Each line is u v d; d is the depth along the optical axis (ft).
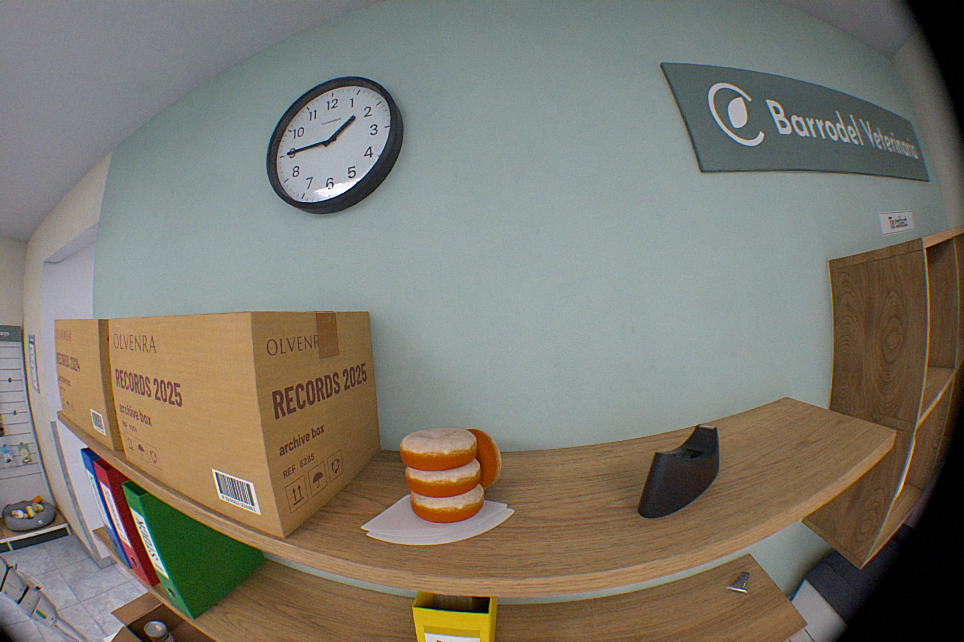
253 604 1.277
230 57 2.421
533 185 1.672
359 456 1.429
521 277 1.639
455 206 1.773
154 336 1.094
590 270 1.548
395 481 1.314
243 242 2.158
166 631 1.092
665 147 1.484
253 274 2.098
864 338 0.677
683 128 1.456
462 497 0.922
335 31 2.209
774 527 0.392
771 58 1.227
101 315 2.795
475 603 0.909
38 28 0.934
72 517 3.516
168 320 1.070
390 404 1.743
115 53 1.773
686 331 1.365
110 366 1.225
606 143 1.583
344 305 1.882
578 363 1.511
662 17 1.519
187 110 2.656
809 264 1.119
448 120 1.844
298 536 0.857
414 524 0.906
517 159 1.710
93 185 3.314
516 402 1.570
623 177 1.542
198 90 2.656
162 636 1.003
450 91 1.865
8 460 2.901
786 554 0.746
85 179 3.506
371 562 0.744
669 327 1.397
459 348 1.681
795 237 1.172
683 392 1.328
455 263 1.738
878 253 0.575
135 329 1.153
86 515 3.521
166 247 2.446
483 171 1.754
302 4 2.023
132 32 1.654
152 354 1.090
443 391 1.676
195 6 1.702
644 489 0.791
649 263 1.463
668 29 1.504
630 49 1.578
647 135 1.519
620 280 1.499
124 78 2.131
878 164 0.765
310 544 0.818
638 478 0.986
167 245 2.445
